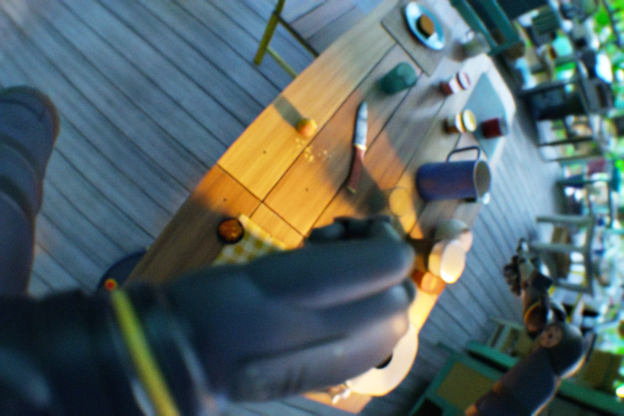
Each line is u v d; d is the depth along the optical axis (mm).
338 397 622
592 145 4487
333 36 962
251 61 1287
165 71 1127
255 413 1307
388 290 95
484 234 2035
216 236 544
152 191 1128
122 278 858
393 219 712
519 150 2336
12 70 783
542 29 1502
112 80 1027
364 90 676
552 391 179
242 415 1278
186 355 53
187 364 52
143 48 1074
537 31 1552
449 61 822
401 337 103
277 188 592
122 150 1068
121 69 1040
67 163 961
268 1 1308
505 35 984
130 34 1040
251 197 571
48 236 924
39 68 855
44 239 915
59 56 897
